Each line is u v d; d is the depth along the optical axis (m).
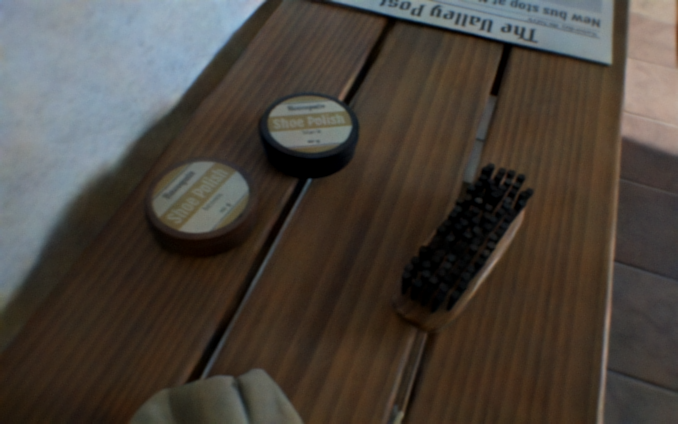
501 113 0.469
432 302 0.337
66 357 0.318
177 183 0.373
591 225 0.401
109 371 0.314
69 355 0.318
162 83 0.433
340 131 0.410
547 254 0.382
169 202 0.363
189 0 0.433
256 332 0.334
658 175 1.075
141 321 0.334
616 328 0.865
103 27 0.349
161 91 0.435
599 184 0.426
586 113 0.476
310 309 0.346
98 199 0.399
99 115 0.372
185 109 0.479
